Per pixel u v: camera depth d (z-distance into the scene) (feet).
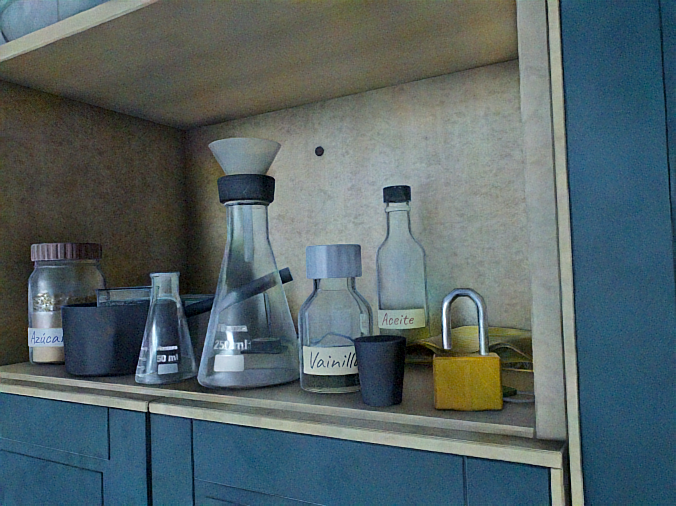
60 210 2.081
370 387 1.132
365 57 1.827
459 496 0.932
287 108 2.364
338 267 1.276
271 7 1.457
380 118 2.144
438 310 2.023
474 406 1.067
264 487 1.135
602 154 0.827
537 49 0.939
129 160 2.373
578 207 0.843
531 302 0.944
